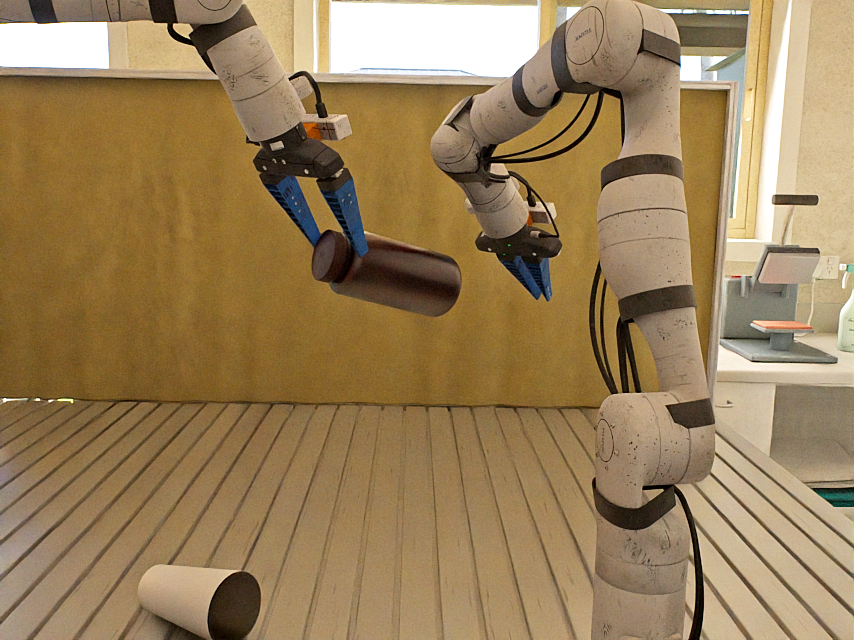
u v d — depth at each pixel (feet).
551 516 4.660
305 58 8.622
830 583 3.927
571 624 3.524
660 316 2.710
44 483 5.014
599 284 6.797
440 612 3.671
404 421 6.600
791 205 7.544
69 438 5.950
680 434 2.588
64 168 6.610
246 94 3.048
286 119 3.124
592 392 6.931
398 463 5.492
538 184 6.666
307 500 4.929
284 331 6.854
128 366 6.888
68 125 6.558
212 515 4.584
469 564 4.053
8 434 5.949
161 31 8.630
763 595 3.799
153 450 5.660
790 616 3.616
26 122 6.564
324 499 4.846
